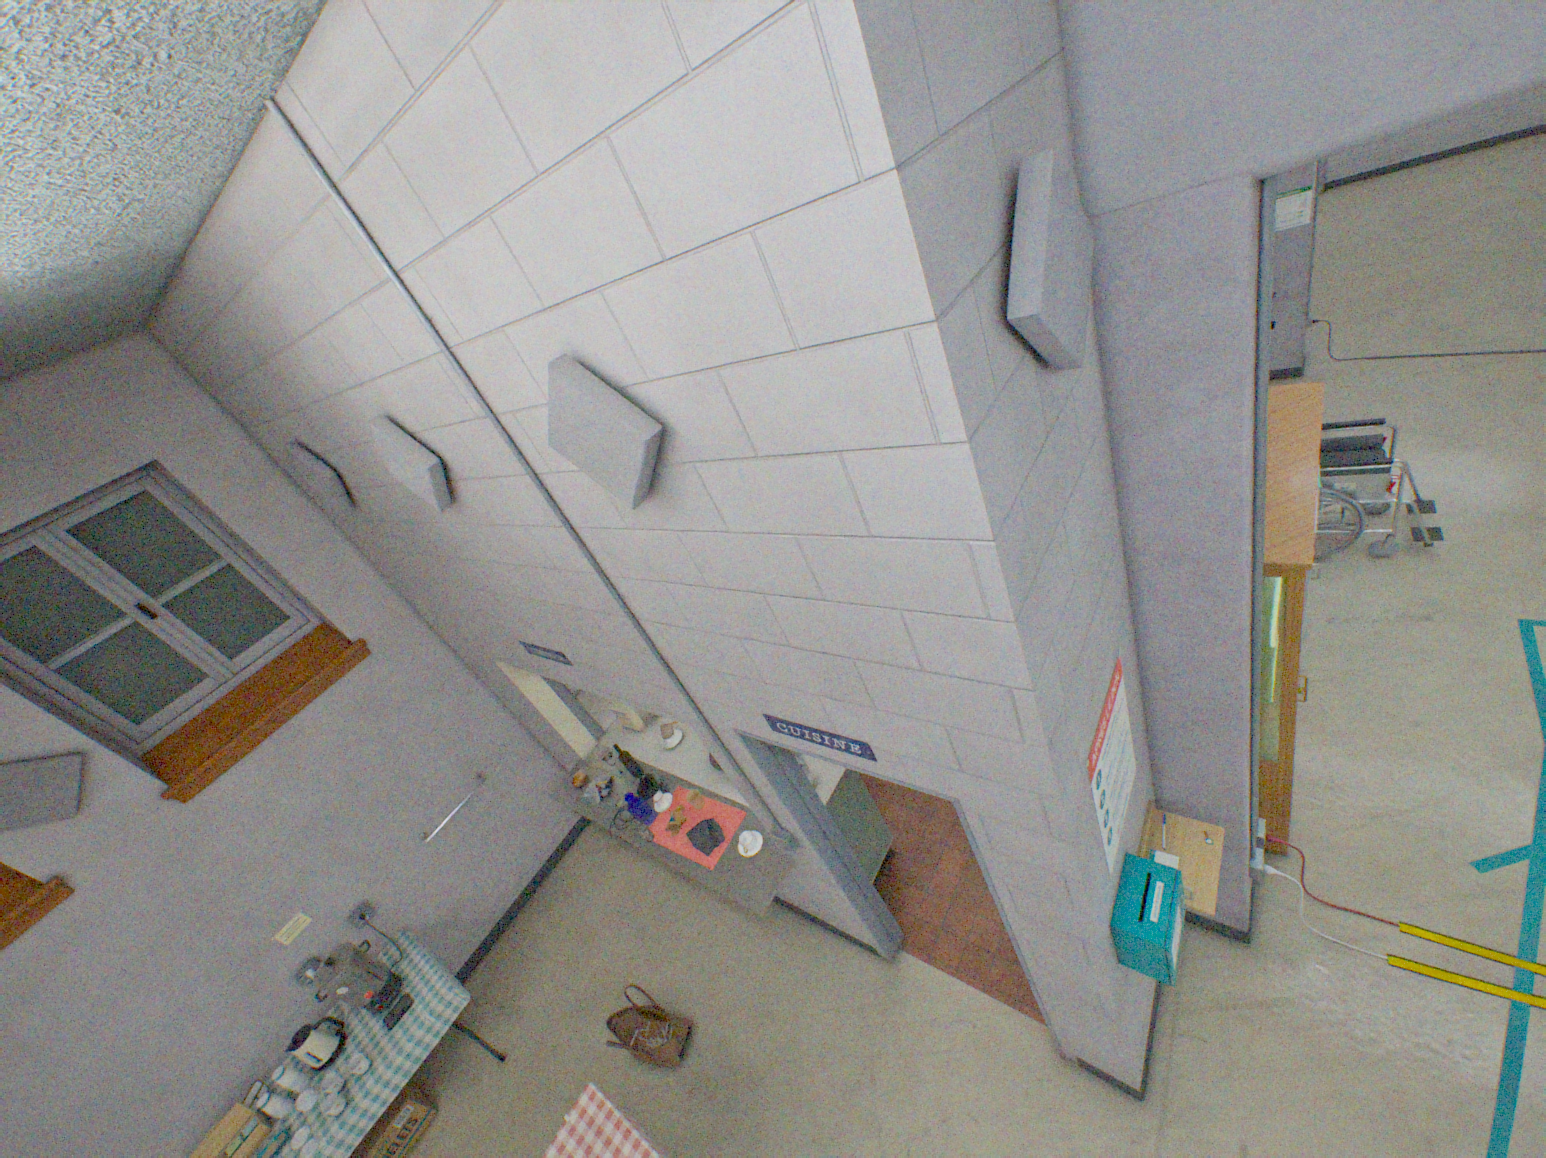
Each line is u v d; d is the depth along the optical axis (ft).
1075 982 7.222
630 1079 11.373
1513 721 10.431
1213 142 3.960
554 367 4.381
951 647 4.418
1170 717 7.327
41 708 9.401
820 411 3.641
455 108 3.616
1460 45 3.269
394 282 5.077
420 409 6.551
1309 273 18.553
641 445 4.398
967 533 3.651
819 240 2.950
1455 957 8.594
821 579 4.716
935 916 11.479
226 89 4.034
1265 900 9.803
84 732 9.851
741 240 3.175
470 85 3.452
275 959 11.696
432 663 13.505
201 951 10.910
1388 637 12.251
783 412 3.803
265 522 11.213
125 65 3.314
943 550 3.843
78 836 9.755
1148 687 7.204
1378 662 11.953
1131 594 6.494
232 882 11.156
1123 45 3.892
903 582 4.238
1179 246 4.384
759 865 10.288
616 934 13.779
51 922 9.605
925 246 2.793
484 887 14.642
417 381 6.163
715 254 3.314
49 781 9.354
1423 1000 8.399
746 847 10.455
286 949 11.812
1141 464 5.539
